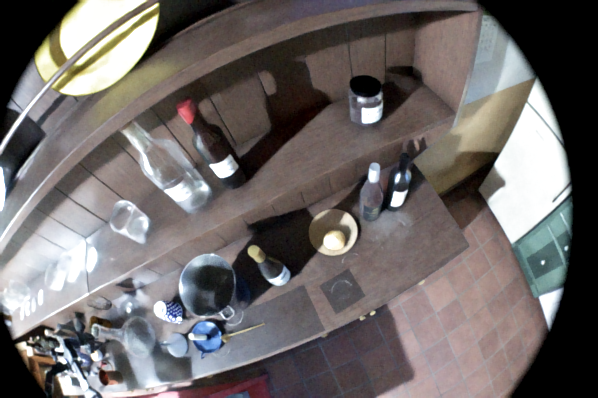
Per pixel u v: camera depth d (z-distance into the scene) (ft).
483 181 5.226
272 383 5.126
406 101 1.930
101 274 1.943
